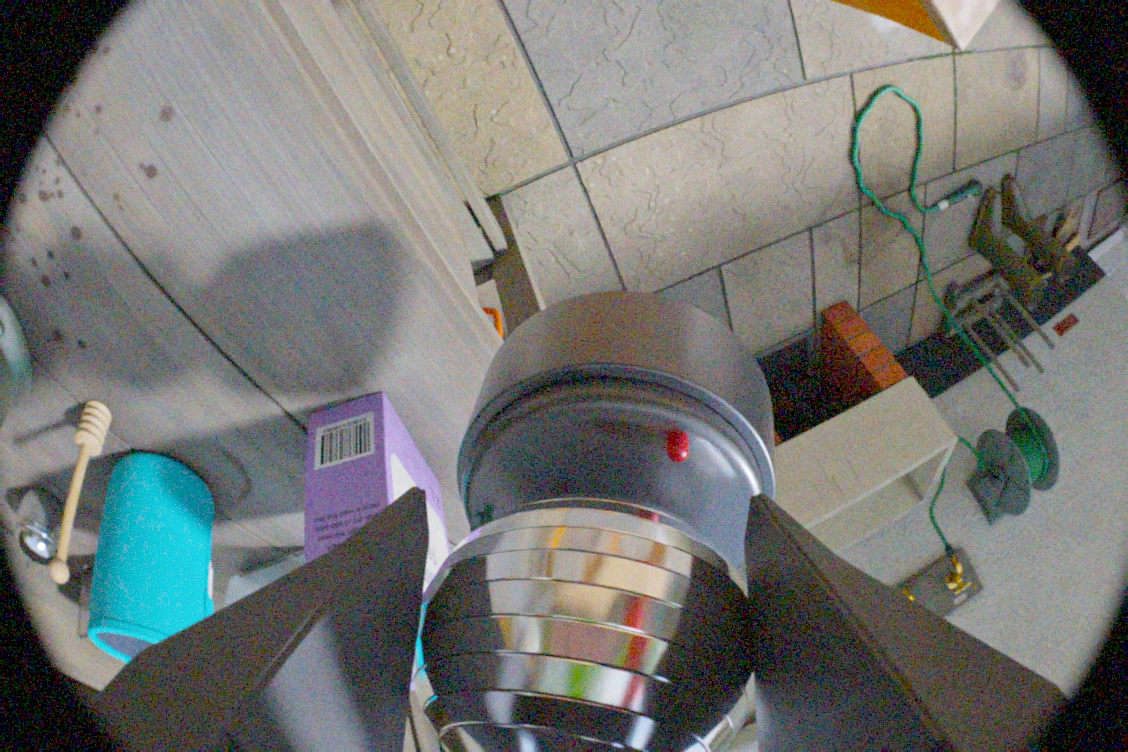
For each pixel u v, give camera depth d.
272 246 0.194
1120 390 1.369
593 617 0.080
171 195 0.160
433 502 0.303
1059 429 1.467
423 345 0.255
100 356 0.194
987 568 1.350
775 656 0.080
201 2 0.110
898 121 1.158
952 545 1.462
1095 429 1.369
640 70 0.966
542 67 0.920
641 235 1.279
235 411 0.249
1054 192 1.493
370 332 0.241
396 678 0.081
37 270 0.145
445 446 0.312
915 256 1.572
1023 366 1.688
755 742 1.493
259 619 0.055
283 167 0.172
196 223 0.173
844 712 0.054
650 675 0.076
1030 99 1.120
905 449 1.269
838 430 1.381
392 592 0.083
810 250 1.451
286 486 0.302
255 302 0.210
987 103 1.130
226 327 0.213
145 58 0.114
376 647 0.074
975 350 1.498
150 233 0.166
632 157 1.118
